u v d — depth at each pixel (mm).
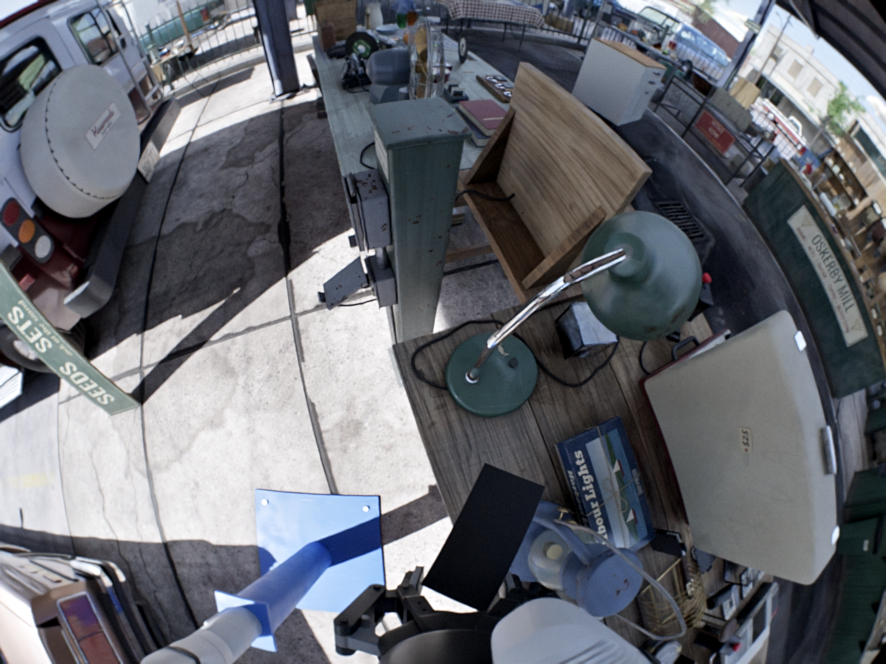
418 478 1134
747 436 223
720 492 272
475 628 109
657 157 2247
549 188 511
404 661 72
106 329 1248
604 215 404
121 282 1379
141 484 966
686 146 2543
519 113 496
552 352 550
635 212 268
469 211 1673
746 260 1840
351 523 1033
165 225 1566
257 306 1372
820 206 1170
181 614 728
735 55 2084
